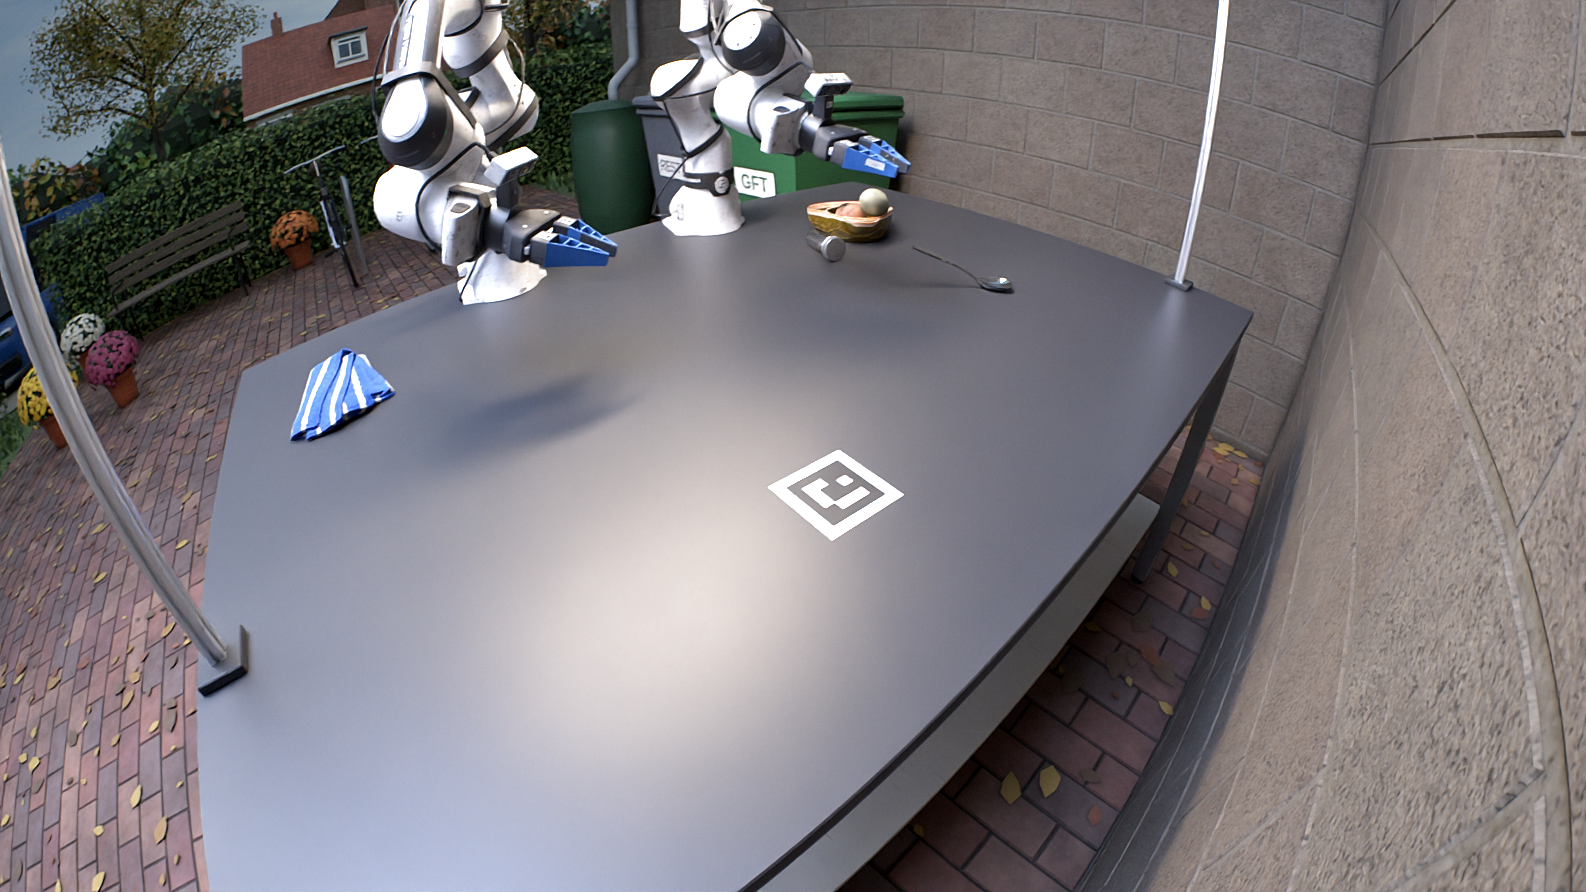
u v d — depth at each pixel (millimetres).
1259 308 1760
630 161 3940
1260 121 1483
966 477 616
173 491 1808
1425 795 141
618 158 3877
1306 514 769
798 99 842
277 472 623
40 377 195
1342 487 579
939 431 685
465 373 820
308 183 4739
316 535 533
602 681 421
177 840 749
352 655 417
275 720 352
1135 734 1145
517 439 678
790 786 359
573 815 334
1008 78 2145
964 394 752
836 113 2176
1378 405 519
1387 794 175
